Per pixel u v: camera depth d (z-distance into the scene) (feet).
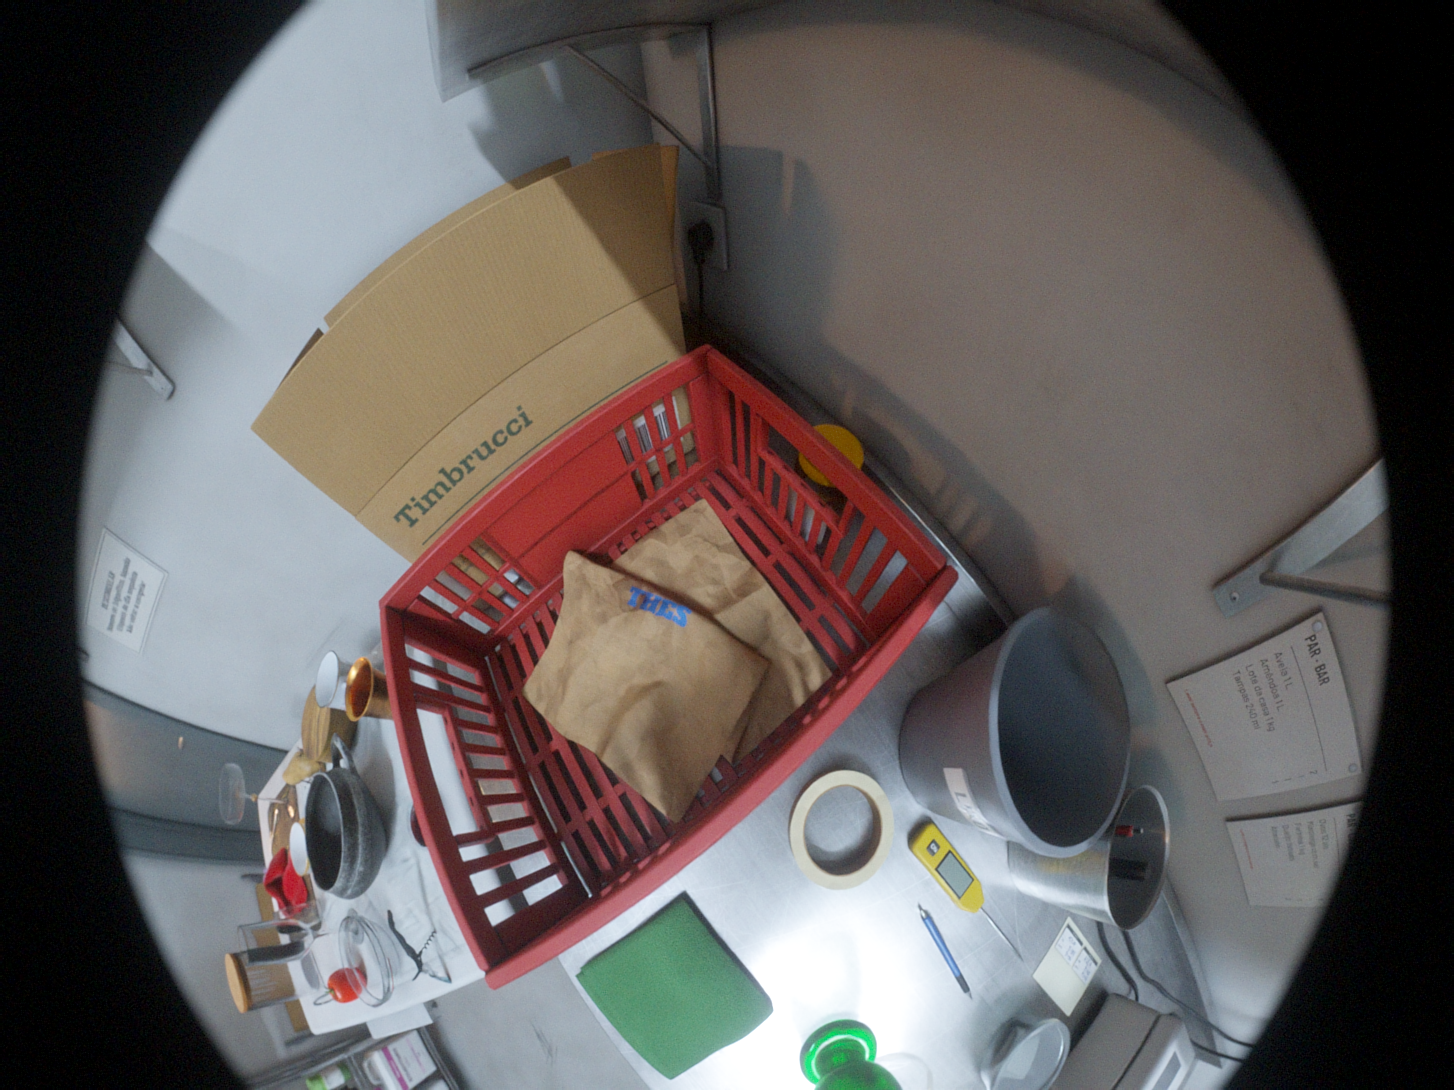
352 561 1.394
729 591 1.227
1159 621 0.494
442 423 0.740
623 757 0.929
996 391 0.711
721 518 1.357
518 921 0.547
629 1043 0.649
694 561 1.257
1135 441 0.430
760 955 0.804
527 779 0.987
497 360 0.748
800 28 0.386
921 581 0.755
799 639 1.121
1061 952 0.621
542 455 0.868
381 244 0.682
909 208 0.601
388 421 0.608
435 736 1.241
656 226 0.757
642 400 0.978
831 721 0.575
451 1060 1.783
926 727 0.853
